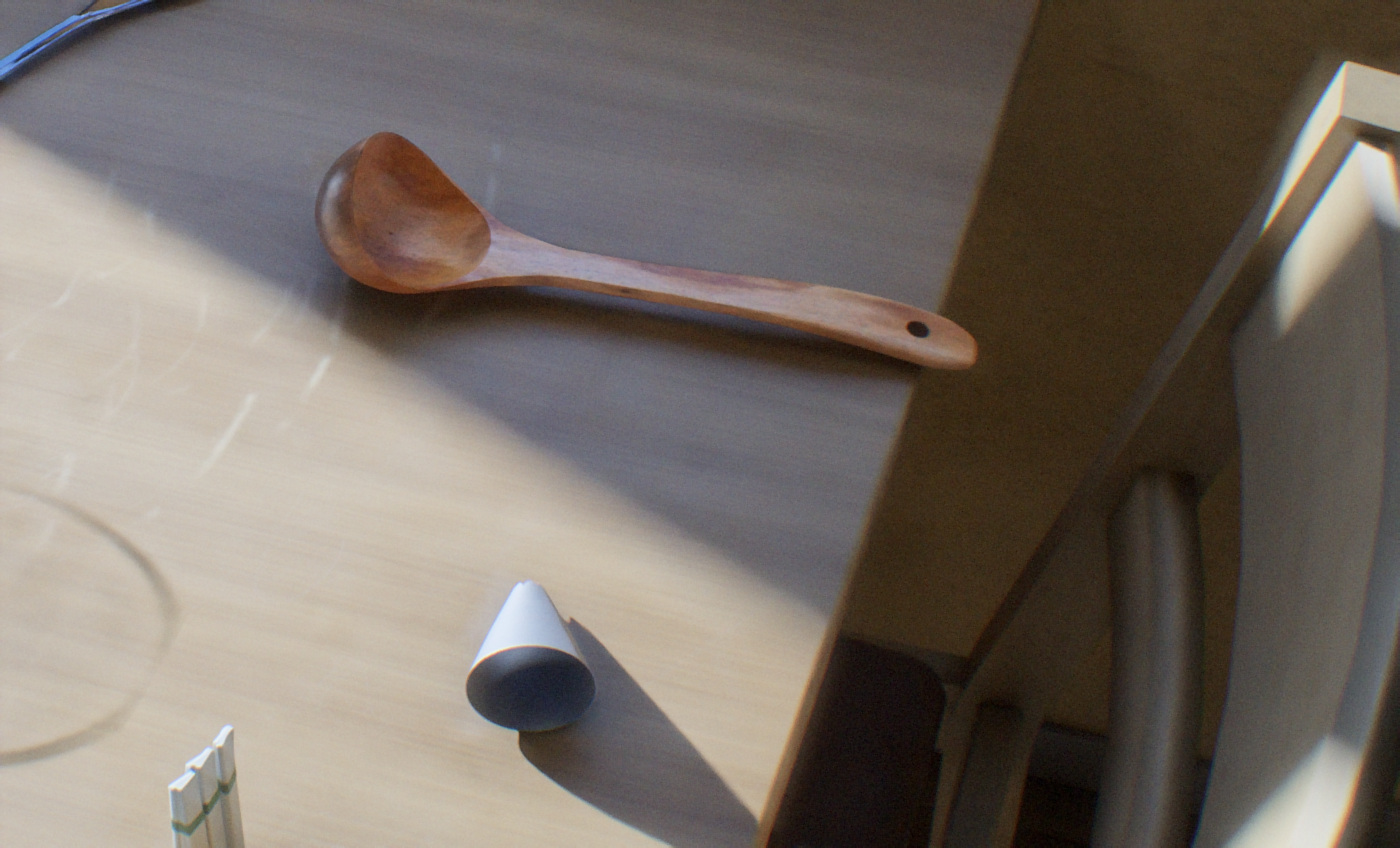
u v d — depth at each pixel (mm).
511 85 983
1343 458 777
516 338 883
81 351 881
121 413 859
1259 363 887
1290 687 736
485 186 941
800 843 1031
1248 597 824
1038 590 1057
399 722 764
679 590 799
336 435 850
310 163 952
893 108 970
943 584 1474
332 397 863
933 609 1492
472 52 999
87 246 920
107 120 972
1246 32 1140
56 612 797
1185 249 1240
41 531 821
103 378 872
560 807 740
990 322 1317
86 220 930
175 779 750
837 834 1034
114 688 775
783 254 911
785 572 804
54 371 874
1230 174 1199
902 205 930
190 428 854
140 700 771
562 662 774
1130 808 870
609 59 994
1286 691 738
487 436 849
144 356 879
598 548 813
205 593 802
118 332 888
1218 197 1211
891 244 914
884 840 1033
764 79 984
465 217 909
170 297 900
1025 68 1195
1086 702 1507
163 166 952
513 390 864
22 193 942
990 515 1420
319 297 899
